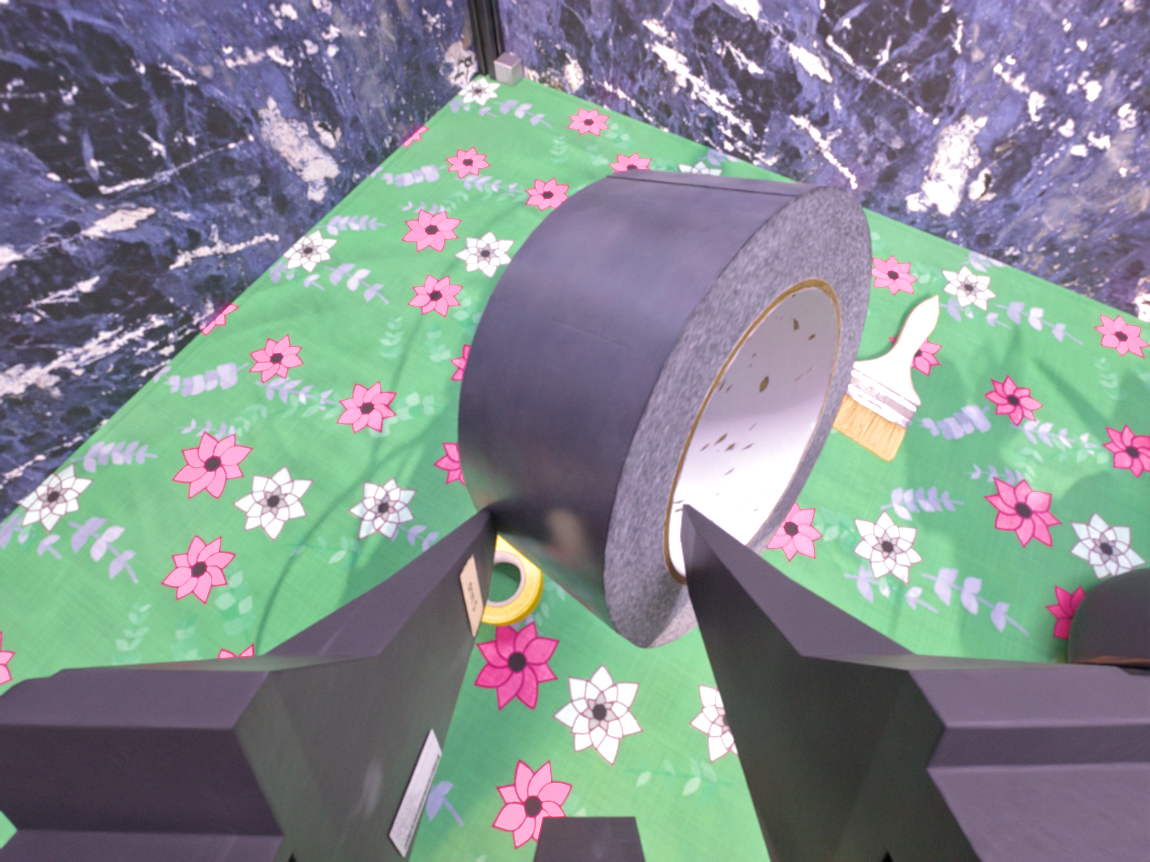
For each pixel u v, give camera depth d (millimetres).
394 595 84
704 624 107
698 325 81
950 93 489
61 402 446
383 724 72
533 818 367
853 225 113
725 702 98
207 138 452
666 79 620
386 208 611
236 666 53
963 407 513
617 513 86
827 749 64
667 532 104
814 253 103
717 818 368
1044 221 536
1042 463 489
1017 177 517
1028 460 490
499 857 357
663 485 94
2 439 419
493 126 675
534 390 95
